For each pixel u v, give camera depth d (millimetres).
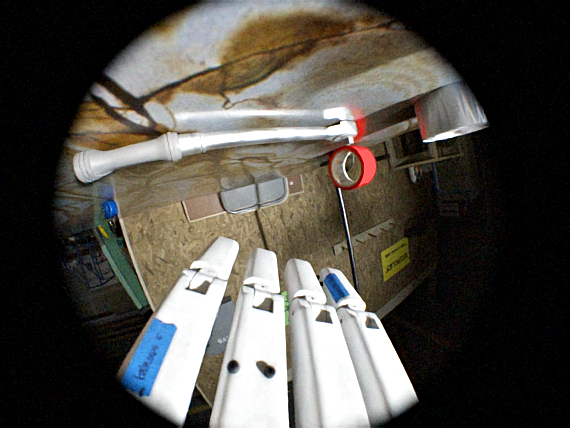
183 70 73
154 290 994
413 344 3414
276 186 1176
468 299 3103
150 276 987
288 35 68
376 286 1747
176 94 89
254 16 54
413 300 4572
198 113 117
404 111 205
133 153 113
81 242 3888
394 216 1837
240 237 1206
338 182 405
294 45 75
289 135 179
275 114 154
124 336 3471
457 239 3271
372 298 1730
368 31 68
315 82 115
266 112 146
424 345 3296
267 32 64
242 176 439
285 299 1340
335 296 71
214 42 62
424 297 4351
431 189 2206
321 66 97
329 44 78
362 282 1659
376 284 1745
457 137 1606
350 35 71
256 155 280
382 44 79
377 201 1720
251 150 247
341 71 105
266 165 382
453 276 3415
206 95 100
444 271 3690
